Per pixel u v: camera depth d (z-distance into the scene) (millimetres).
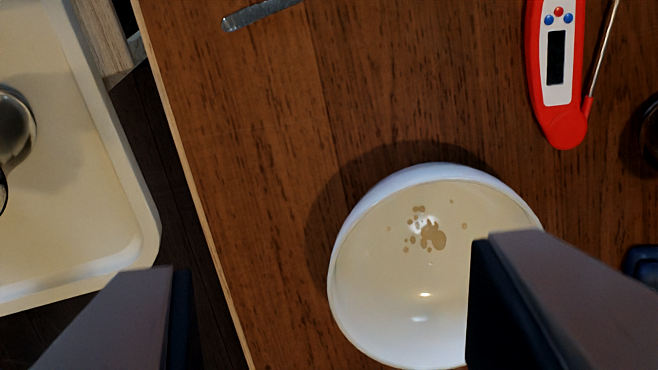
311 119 507
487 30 480
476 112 509
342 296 525
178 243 1449
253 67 487
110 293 75
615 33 484
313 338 599
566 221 555
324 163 523
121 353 64
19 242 557
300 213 542
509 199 501
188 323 72
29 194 537
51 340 1557
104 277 561
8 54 485
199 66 485
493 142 520
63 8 460
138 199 529
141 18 469
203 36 475
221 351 1586
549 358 65
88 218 549
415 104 504
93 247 562
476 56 489
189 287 78
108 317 70
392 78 494
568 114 492
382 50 485
